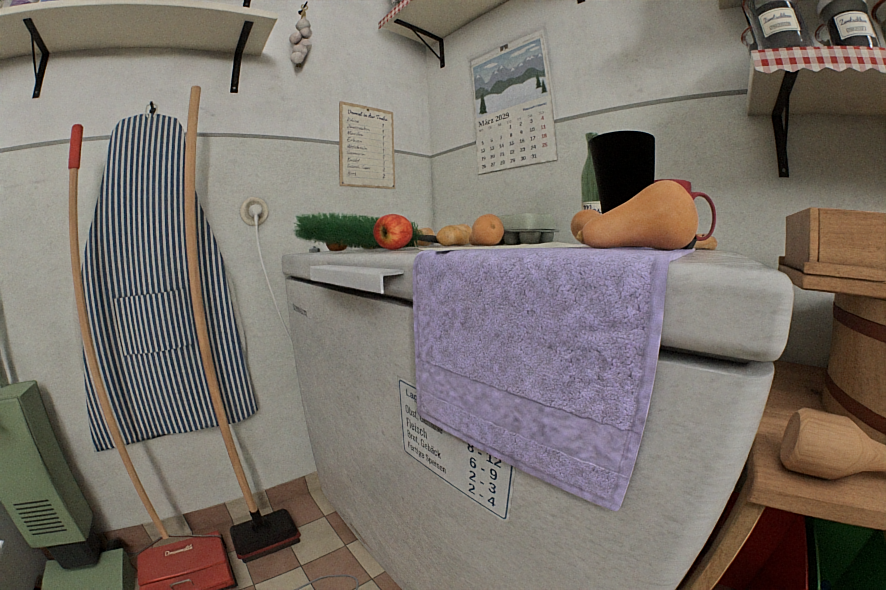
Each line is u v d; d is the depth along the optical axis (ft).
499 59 2.879
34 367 1.362
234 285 2.610
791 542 0.826
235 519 2.581
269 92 2.563
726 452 0.447
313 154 2.967
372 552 2.195
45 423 1.269
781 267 1.084
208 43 1.968
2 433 0.854
